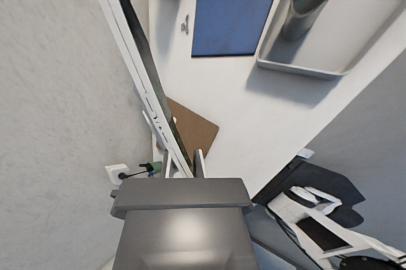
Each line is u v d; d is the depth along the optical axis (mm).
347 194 617
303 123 243
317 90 211
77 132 278
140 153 493
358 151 601
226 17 217
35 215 289
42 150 243
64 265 446
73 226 395
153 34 290
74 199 352
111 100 305
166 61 308
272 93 242
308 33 184
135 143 444
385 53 164
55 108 230
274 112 256
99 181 394
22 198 254
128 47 61
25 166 234
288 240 1136
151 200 54
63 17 189
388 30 155
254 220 1216
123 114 350
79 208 381
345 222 566
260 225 1212
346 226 576
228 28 223
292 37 186
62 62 210
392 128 516
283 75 221
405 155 537
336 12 164
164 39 284
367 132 555
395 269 238
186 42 266
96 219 468
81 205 381
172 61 301
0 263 277
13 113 194
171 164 96
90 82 254
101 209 464
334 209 583
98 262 637
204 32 242
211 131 336
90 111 279
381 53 165
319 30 178
